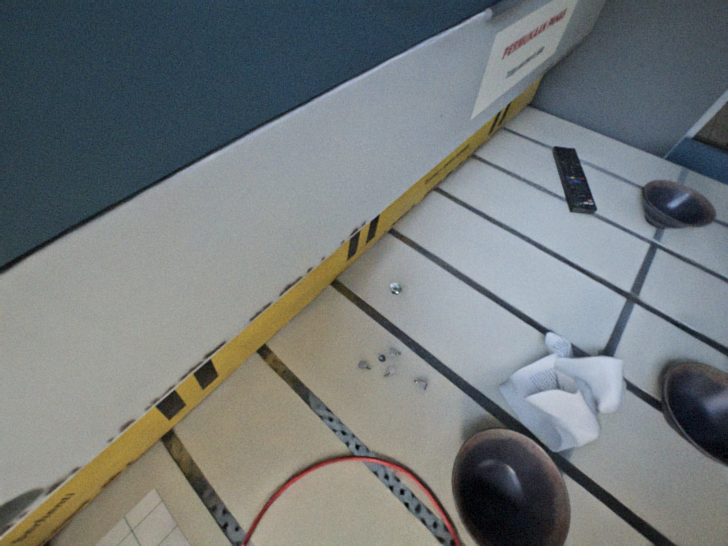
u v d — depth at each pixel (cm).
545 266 53.8
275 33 15.2
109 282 15.7
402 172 34.5
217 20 13.0
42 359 15.2
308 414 40.4
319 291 48.6
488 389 42.3
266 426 39.6
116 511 34.5
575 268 55.1
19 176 11.0
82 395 18.3
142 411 23.4
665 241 57.2
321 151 22.4
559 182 66.2
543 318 48.3
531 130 77.2
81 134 11.7
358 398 41.6
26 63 9.6
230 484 36.1
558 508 31.2
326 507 34.9
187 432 39.1
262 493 35.6
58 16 9.5
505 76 41.8
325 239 29.9
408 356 44.8
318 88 19.2
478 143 67.8
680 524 33.9
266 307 28.6
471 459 34.9
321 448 38.3
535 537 30.5
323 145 22.2
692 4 57.6
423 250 56.0
